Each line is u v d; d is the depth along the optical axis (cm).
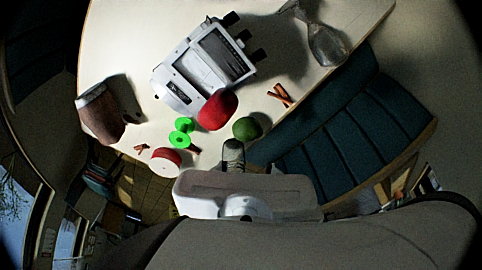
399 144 42.1
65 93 64.3
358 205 448.7
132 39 26.3
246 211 16.2
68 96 70.0
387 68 50.4
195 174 21.1
